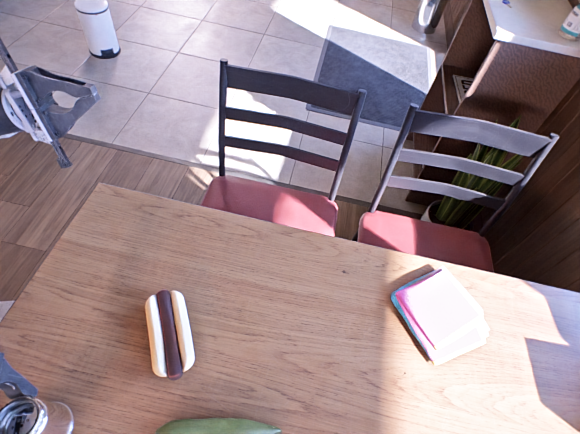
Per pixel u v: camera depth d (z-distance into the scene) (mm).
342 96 956
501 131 950
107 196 773
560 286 1144
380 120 2240
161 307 606
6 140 1787
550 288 780
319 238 779
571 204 1178
